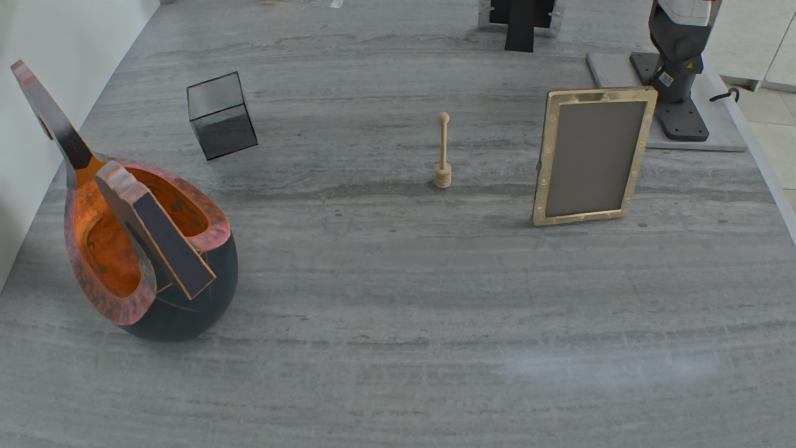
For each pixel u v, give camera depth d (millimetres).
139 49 877
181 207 554
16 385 480
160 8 974
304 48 828
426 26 853
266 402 477
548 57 791
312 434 458
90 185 492
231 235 486
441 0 909
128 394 480
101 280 472
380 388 484
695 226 582
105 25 789
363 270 564
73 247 483
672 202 605
